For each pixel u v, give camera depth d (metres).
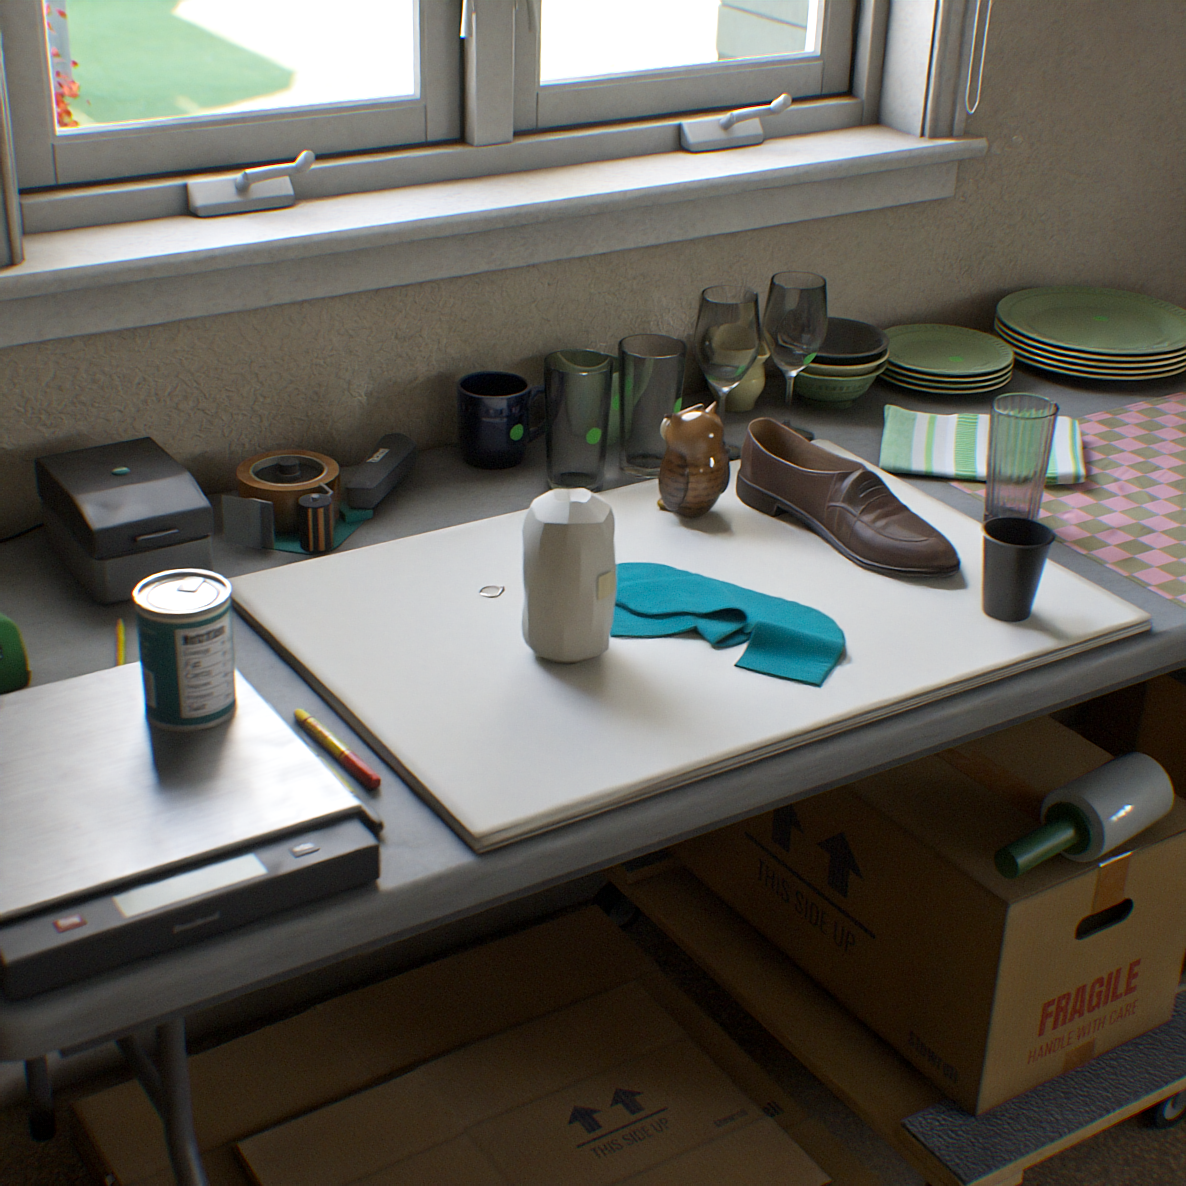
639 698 1.692
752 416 2.343
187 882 1.392
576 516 1.668
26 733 1.552
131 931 1.350
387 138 2.172
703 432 1.979
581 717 1.659
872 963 2.208
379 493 2.038
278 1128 2.132
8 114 1.904
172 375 2.020
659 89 2.346
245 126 2.074
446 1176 2.070
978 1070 2.086
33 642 1.779
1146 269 2.801
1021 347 2.488
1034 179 2.600
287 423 2.119
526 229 2.171
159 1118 2.164
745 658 1.756
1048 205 2.636
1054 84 2.548
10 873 1.382
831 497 1.974
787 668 1.742
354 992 2.358
